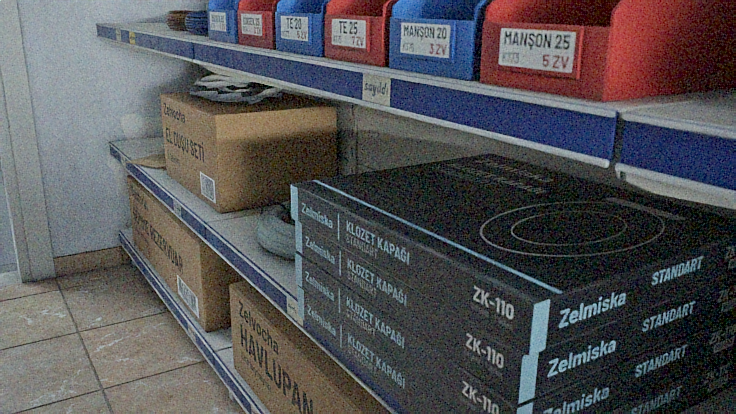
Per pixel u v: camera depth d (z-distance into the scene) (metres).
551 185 0.928
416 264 0.696
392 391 0.782
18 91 2.016
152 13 2.177
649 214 0.805
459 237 0.717
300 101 1.602
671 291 0.687
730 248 0.735
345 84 0.812
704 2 0.562
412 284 0.708
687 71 0.574
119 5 2.117
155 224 1.844
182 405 1.529
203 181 1.518
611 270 0.633
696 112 0.477
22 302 2.035
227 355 1.476
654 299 0.672
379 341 0.787
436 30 0.675
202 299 1.551
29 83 2.037
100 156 2.206
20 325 1.892
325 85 0.856
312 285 0.925
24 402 1.532
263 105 1.533
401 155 1.385
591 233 0.735
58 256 2.218
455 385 0.668
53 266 2.206
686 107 0.500
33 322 1.910
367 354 0.821
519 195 0.877
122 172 2.257
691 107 0.500
